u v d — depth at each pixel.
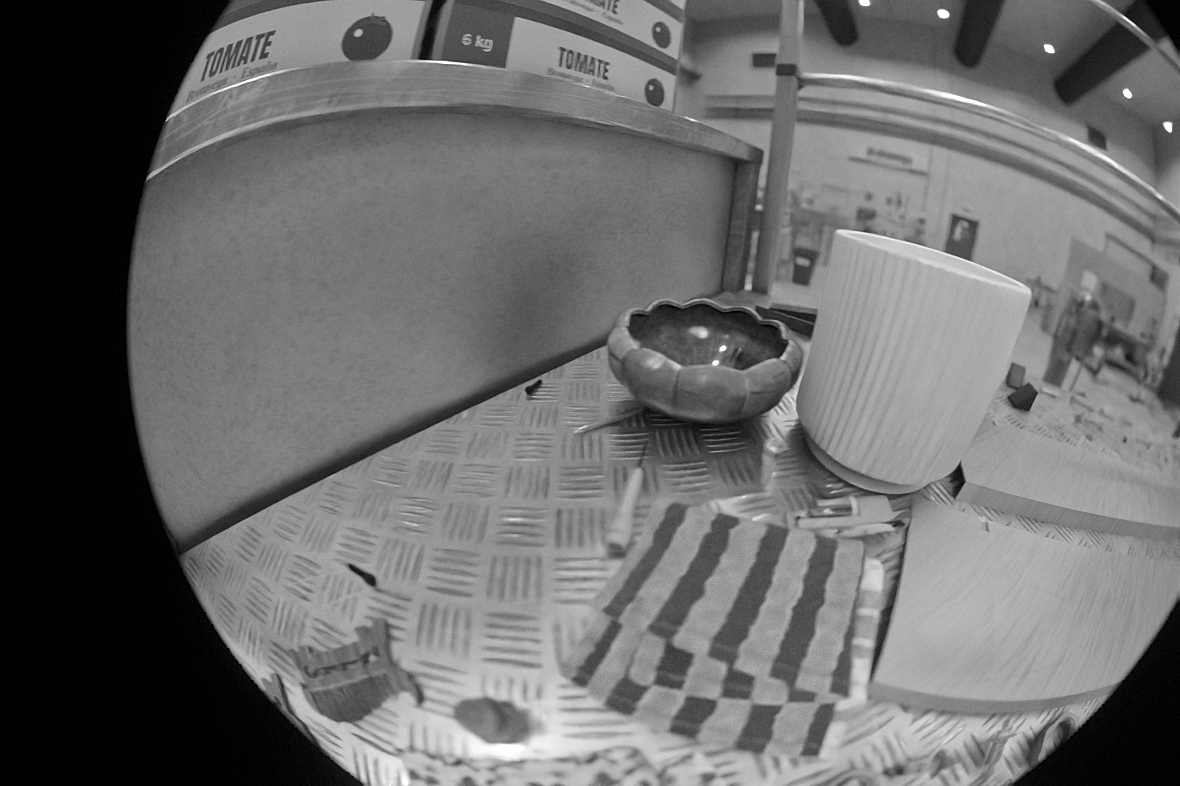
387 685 0.060
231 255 0.087
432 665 0.093
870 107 10.037
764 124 12.404
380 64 0.132
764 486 0.283
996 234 8.870
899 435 0.233
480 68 0.205
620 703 0.100
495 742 0.056
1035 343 4.086
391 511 0.185
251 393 0.117
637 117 0.384
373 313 0.227
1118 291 3.352
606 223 0.458
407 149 0.211
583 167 0.393
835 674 0.105
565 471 0.276
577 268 0.439
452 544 0.182
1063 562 0.132
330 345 0.193
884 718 0.083
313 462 0.177
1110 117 3.912
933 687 0.083
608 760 0.064
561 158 0.361
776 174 0.746
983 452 0.293
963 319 0.191
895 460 0.240
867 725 0.082
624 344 0.327
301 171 0.130
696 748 0.083
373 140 0.179
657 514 0.222
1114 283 3.413
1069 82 4.213
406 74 0.155
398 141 0.200
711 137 0.534
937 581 0.164
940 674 0.090
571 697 0.105
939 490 0.267
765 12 10.302
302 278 0.158
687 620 0.144
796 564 0.177
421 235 0.252
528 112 0.269
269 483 0.124
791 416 0.385
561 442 0.309
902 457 0.236
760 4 9.686
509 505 0.230
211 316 0.073
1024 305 0.185
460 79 0.196
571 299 0.445
